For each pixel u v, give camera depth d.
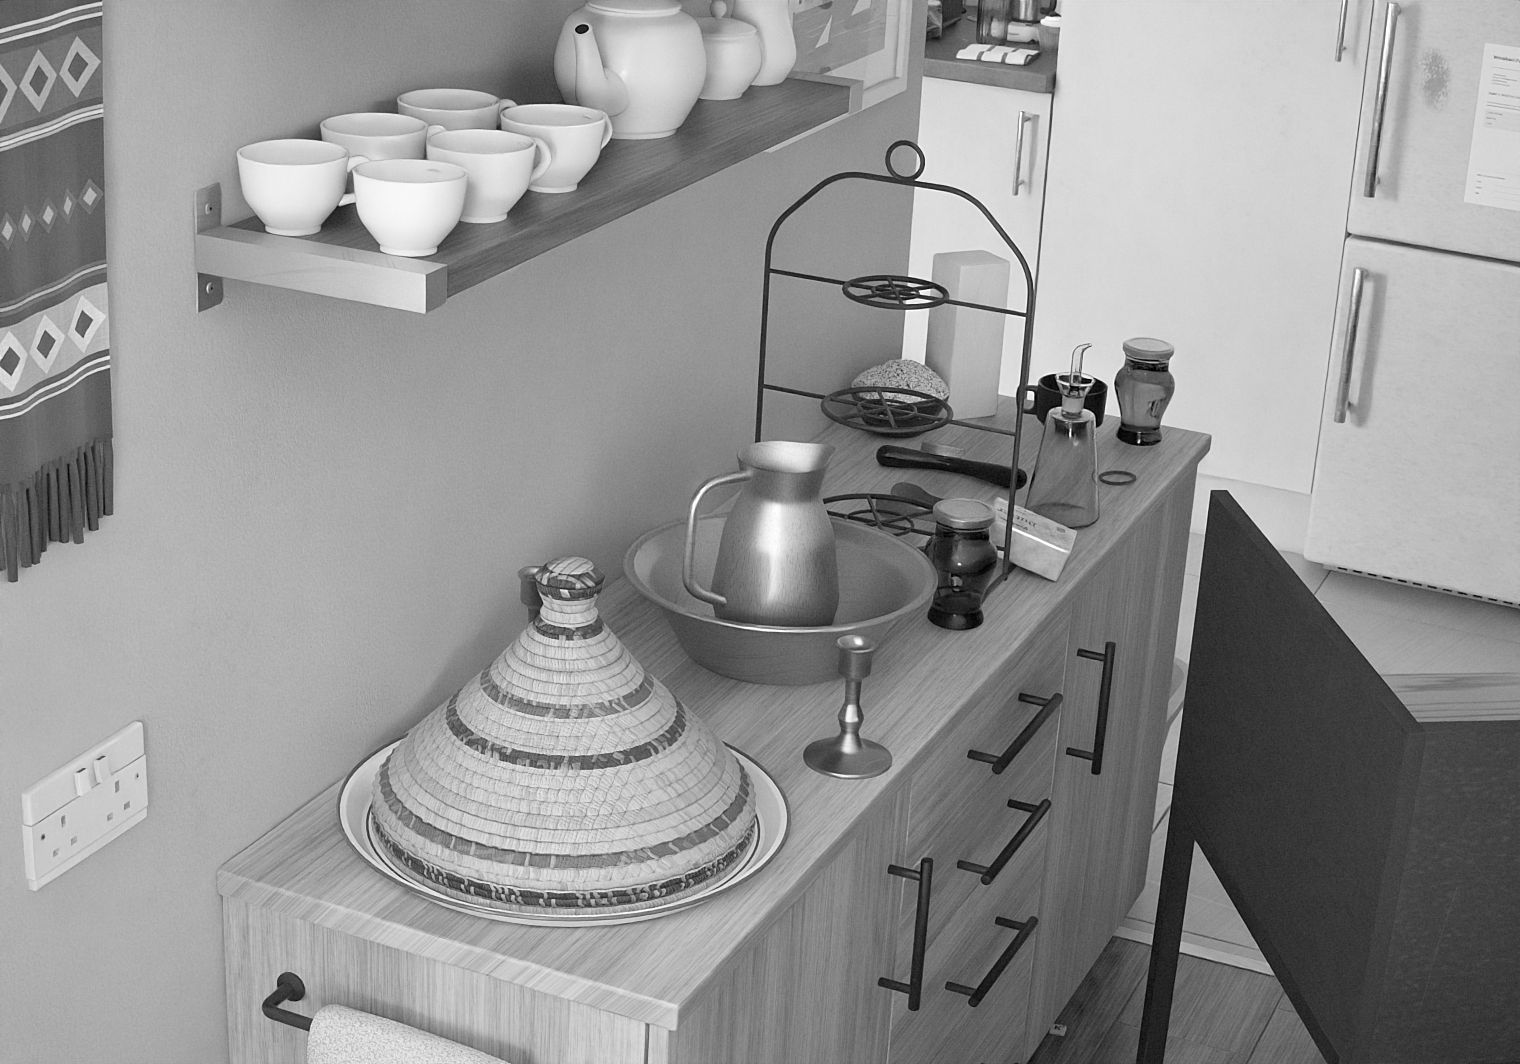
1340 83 4.815
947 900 2.752
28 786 1.960
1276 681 2.523
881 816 2.483
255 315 2.118
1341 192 4.883
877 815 2.471
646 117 2.357
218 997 2.276
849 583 2.778
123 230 1.931
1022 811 2.960
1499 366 4.779
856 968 2.510
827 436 3.333
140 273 1.962
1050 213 5.144
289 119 2.104
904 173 3.448
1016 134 5.119
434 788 2.221
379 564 2.388
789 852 2.308
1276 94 4.874
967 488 3.182
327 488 2.278
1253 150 4.929
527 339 2.566
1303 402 5.051
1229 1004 3.617
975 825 2.791
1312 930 2.419
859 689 2.451
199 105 1.986
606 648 2.244
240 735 2.226
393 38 2.223
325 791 2.371
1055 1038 3.519
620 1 2.344
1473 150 4.668
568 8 2.501
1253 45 4.862
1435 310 4.796
